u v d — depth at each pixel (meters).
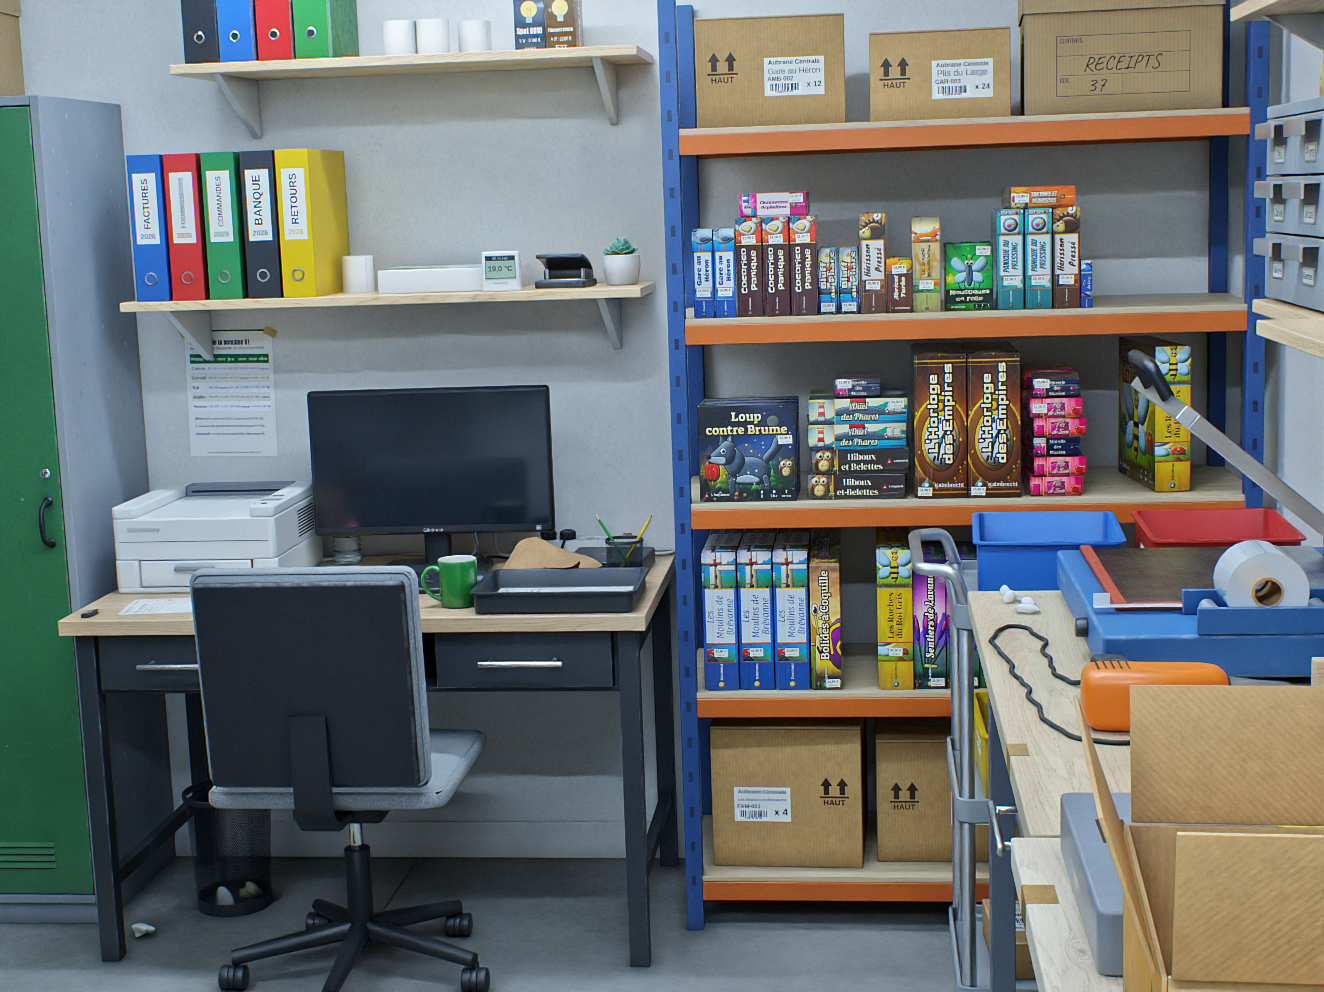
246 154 4.097
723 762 4.091
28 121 3.970
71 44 4.395
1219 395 4.197
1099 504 3.855
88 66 4.399
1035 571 3.254
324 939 3.870
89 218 4.212
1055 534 3.533
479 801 4.576
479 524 4.242
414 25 4.131
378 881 4.453
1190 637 2.462
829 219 4.272
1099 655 2.438
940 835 4.096
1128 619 2.560
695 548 4.377
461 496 4.234
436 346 4.414
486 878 4.447
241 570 3.536
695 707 4.012
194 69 4.067
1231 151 4.156
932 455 3.898
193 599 3.526
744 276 3.886
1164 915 1.508
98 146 4.268
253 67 4.052
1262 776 1.490
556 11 4.102
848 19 4.200
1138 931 1.213
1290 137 2.761
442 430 4.214
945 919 4.102
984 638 2.781
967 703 3.258
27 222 4.004
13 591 4.136
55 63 4.406
